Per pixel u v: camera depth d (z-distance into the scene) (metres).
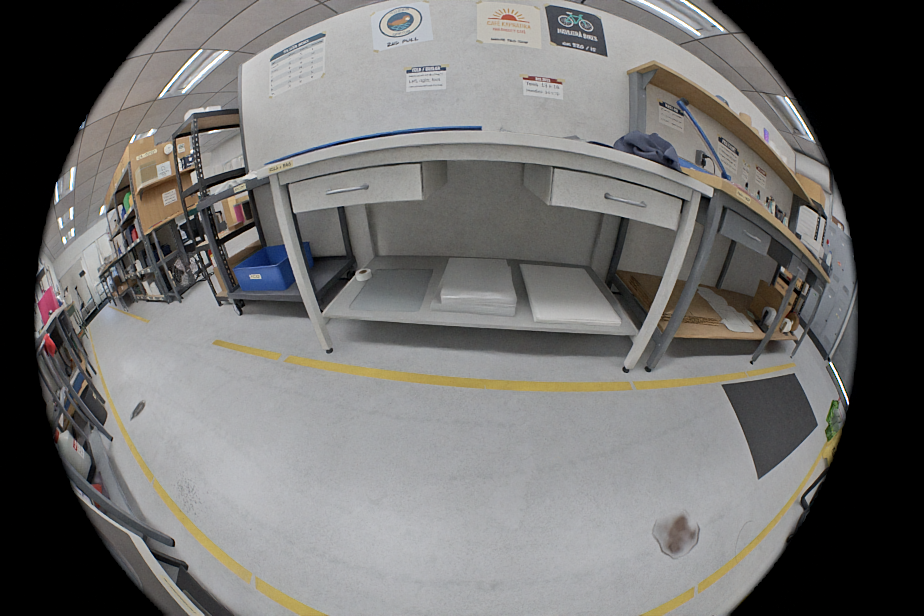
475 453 0.720
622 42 0.515
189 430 0.651
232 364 1.017
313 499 0.565
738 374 0.757
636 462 0.600
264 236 1.564
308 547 0.431
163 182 1.217
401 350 1.120
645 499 0.483
